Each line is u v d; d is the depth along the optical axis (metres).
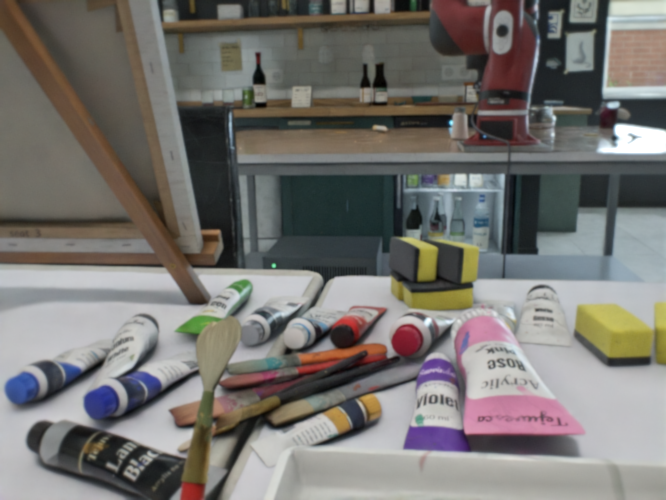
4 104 0.644
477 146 1.673
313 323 0.602
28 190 0.698
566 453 0.417
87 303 0.733
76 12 0.586
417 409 0.447
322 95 3.710
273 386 0.500
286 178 3.252
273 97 3.753
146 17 0.566
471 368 0.468
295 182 3.258
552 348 0.590
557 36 5.107
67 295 0.768
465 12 1.759
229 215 1.165
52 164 0.677
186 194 0.661
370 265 2.284
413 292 0.686
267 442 0.433
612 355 0.543
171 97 0.612
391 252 0.753
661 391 0.500
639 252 3.862
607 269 2.682
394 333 0.553
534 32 1.694
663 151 1.600
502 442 0.432
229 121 1.164
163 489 0.364
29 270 0.886
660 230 4.459
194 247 0.697
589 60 5.117
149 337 0.567
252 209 3.067
